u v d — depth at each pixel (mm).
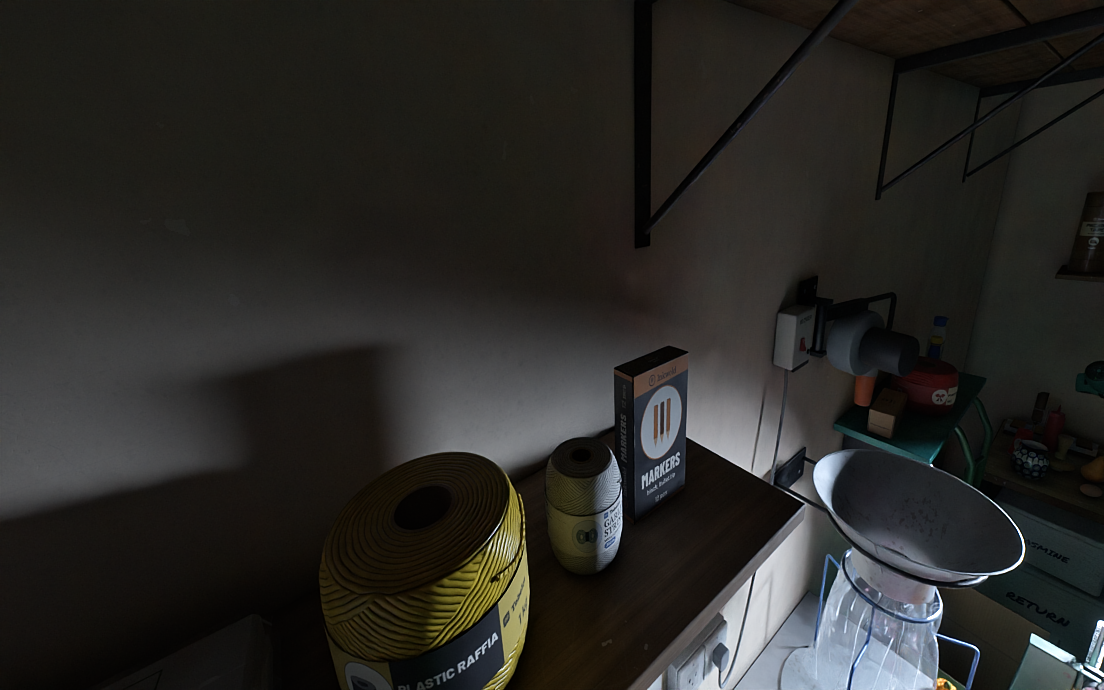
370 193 353
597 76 472
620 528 375
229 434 324
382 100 346
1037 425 2046
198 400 309
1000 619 1287
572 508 347
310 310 342
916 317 1498
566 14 434
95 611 295
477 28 382
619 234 537
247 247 310
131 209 270
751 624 1063
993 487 2277
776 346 849
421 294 395
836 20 329
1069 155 1864
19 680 278
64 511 277
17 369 253
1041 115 1911
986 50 844
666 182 573
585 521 347
